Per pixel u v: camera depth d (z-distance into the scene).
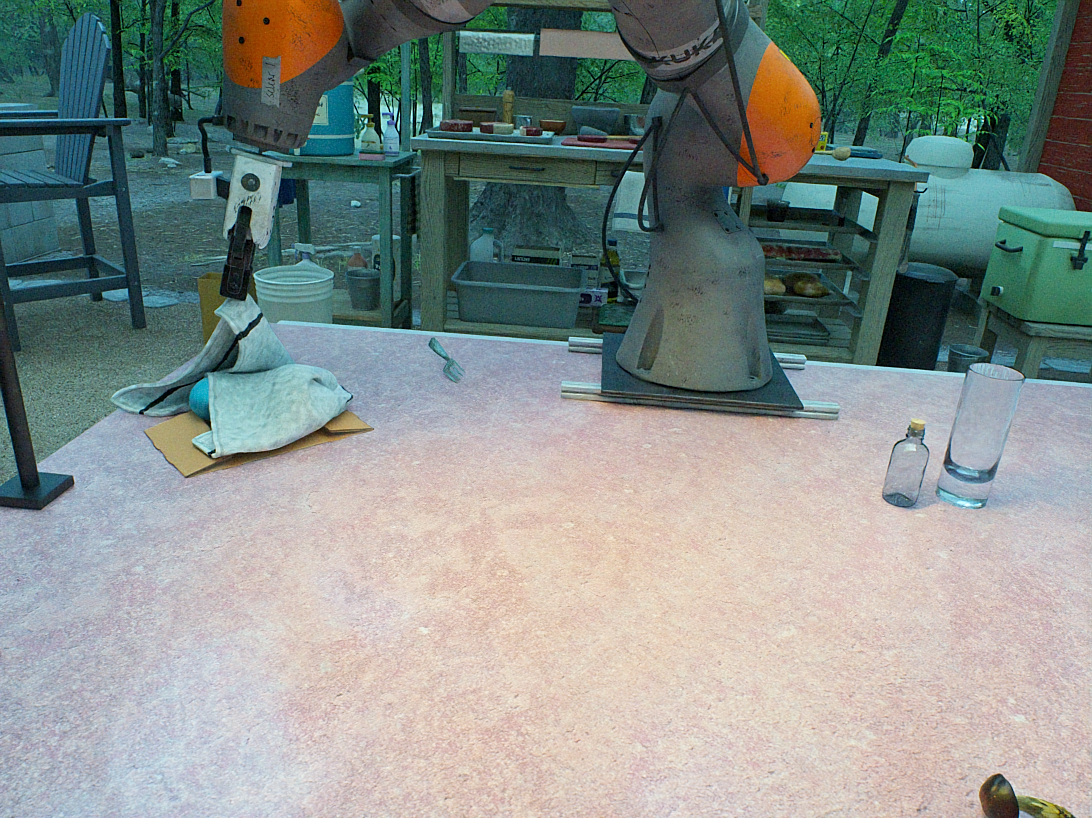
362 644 0.660
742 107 0.842
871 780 0.553
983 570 0.810
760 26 3.196
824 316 3.611
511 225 5.653
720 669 0.654
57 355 3.271
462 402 1.153
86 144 3.356
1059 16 4.711
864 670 0.661
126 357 3.289
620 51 3.212
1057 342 3.213
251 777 0.530
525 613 0.710
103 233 5.536
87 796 0.507
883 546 0.845
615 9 0.851
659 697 0.621
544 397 1.187
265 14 0.843
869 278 2.990
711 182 1.137
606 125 3.296
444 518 0.853
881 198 2.926
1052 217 3.144
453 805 0.519
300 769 0.538
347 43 0.938
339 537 0.808
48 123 3.100
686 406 1.174
